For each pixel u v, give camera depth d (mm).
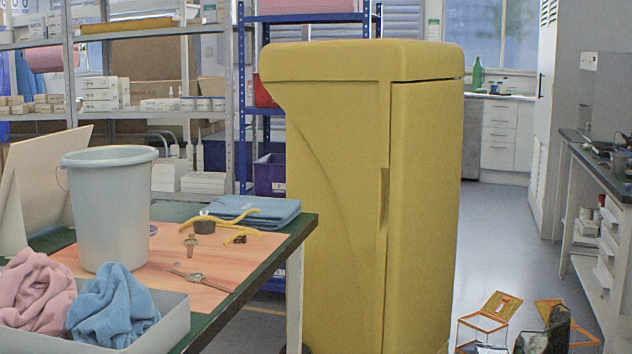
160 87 4840
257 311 3809
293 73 2532
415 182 2409
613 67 3693
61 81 10361
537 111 5724
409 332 2589
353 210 2494
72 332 1327
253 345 3378
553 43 4695
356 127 2402
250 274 1695
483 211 5866
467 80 7356
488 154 7012
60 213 2270
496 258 4528
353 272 2576
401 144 2274
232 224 2156
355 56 2319
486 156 7030
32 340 1206
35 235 2191
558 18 4472
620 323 2913
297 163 2656
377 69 2267
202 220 2059
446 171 2688
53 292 1328
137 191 1682
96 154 1854
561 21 4466
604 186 2850
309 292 2757
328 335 2733
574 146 3685
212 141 4783
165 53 4701
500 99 6787
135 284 1212
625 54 3633
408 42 2256
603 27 4315
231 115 3660
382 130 2310
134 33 3828
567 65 4529
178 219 2287
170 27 3703
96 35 3960
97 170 1631
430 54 2379
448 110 2614
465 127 7034
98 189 1649
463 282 4090
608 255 2577
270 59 2595
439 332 2922
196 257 1848
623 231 2432
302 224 2148
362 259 2512
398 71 2210
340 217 2564
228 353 3305
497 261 4463
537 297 3777
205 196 3883
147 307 1209
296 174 2672
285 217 2071
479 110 6904
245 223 2131
